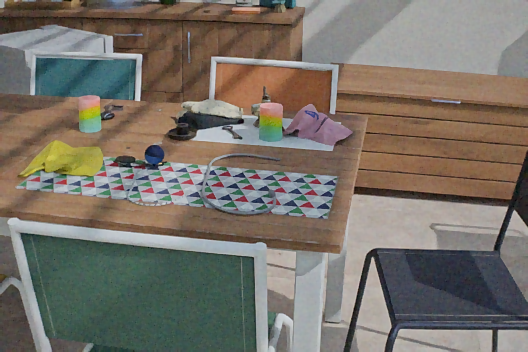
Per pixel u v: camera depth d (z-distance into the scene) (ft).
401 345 8.111
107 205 5.446
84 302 4.483
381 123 11.875
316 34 14.055
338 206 5.535
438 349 8.026
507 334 8.297
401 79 12.600
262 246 4.034
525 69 13.507
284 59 12.717
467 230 11.120
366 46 13.953
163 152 6.233
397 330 5.808
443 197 12.403
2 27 13.488
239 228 5.121
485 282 6.514
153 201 5.536
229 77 9.008
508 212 7.054
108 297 4.424
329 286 8.373
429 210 11.852
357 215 11.610
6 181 5.857
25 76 9.622
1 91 10.251
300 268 5.156
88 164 6.259
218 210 5.413
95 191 5.696
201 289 4.263
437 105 11.603
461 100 11.442
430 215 11.656
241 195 5.694
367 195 12.425
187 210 5.399
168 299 4.347
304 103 8.860
